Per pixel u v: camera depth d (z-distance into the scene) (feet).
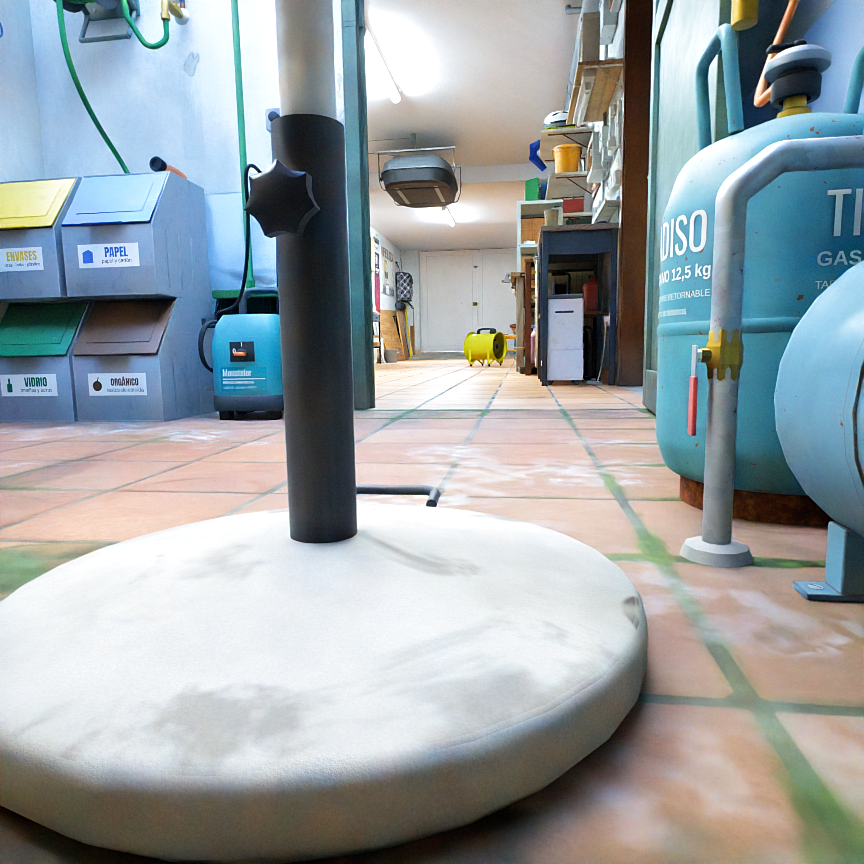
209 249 7.573
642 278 10.812
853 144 1.832
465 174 26.360
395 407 7.771
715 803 0.965
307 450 1.420
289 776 0.825
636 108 10.476
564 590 1.345
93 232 6.391
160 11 7.289
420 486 2.312
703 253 2.435
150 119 7.474
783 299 2.252
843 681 1.306
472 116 20.671
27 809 0.899
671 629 1.557
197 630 1.128
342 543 1.443
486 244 45.995
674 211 2.585
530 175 25.984
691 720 1.178
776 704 1.232
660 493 2.998
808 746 1.097
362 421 6.295
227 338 6.446
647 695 1.272
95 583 1.403
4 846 0.905
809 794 0.974
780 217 2.227
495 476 3.464
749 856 0.858
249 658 1.043
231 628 1.126
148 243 6.333
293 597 1.214
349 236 7.308
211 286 7.630
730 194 1.900
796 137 2.220
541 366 12.752
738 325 1.949
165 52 7.343
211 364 7.528
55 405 6.719
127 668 1.040
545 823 0.930
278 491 3.194
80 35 7.265
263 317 6.434
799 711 1.207
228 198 7.456
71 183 6.719
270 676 0.999
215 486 3.337
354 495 1.497
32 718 0.944
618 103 10.915
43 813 0.883
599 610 1.275
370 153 23.871
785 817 0.934
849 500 1.469
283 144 1.344
